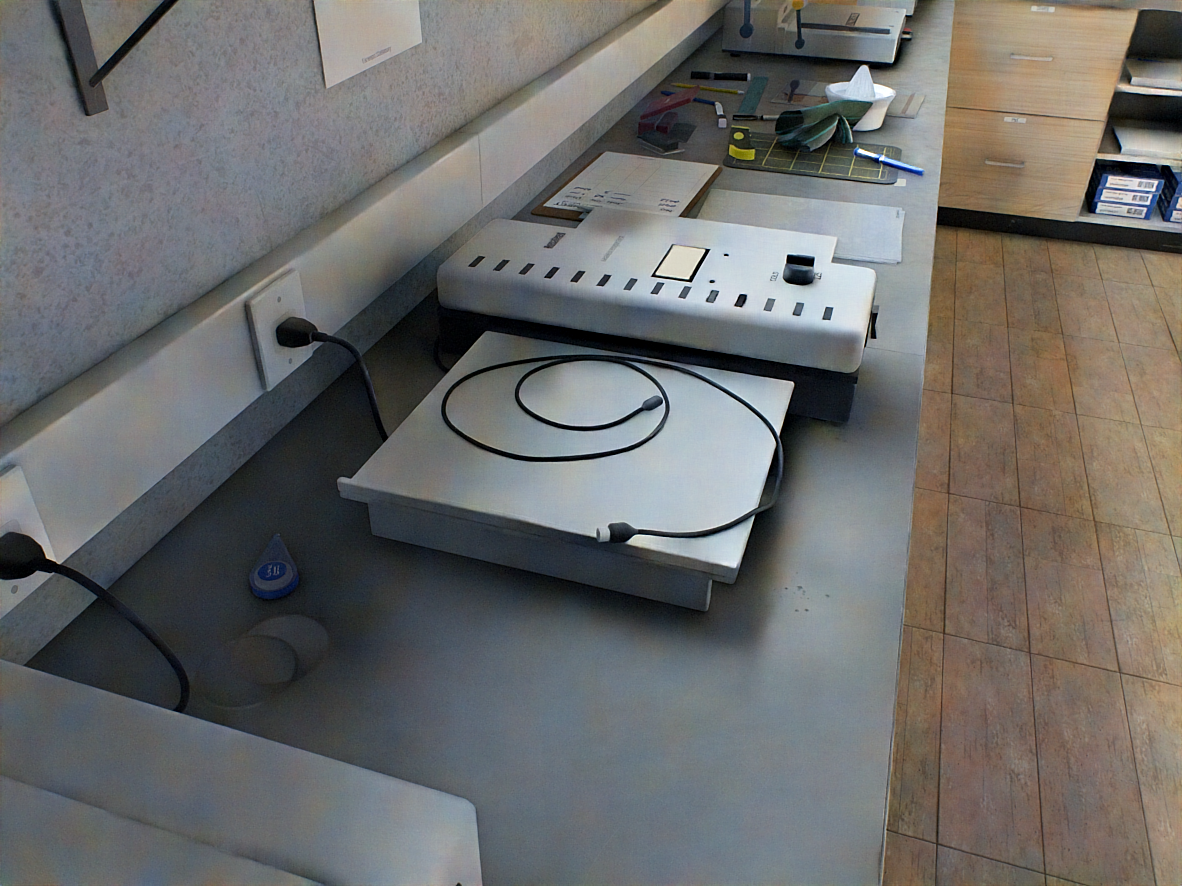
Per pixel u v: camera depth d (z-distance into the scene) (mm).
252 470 929
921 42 2580
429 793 400
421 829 386
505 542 803
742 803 629
